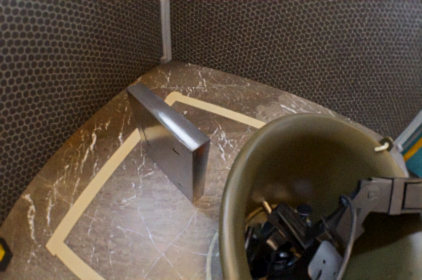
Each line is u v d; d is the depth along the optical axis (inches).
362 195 5.77
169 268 10.84
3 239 8.18
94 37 15.91
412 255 3.59
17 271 7.11
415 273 2.76
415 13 7.63
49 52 11.53
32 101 11.72
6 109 9.05
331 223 6.92
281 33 21.01
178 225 13.12
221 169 16.87
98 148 17.37
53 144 15.82
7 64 7.71
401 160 19.18
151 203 14.13
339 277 3.13
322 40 18.86
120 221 12.77
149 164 16.66
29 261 8.31
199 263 11.28
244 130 20.52
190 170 10.06
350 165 9.23
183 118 9.89
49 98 13.63
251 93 25.86
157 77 27.35
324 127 8.80
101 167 15.90
